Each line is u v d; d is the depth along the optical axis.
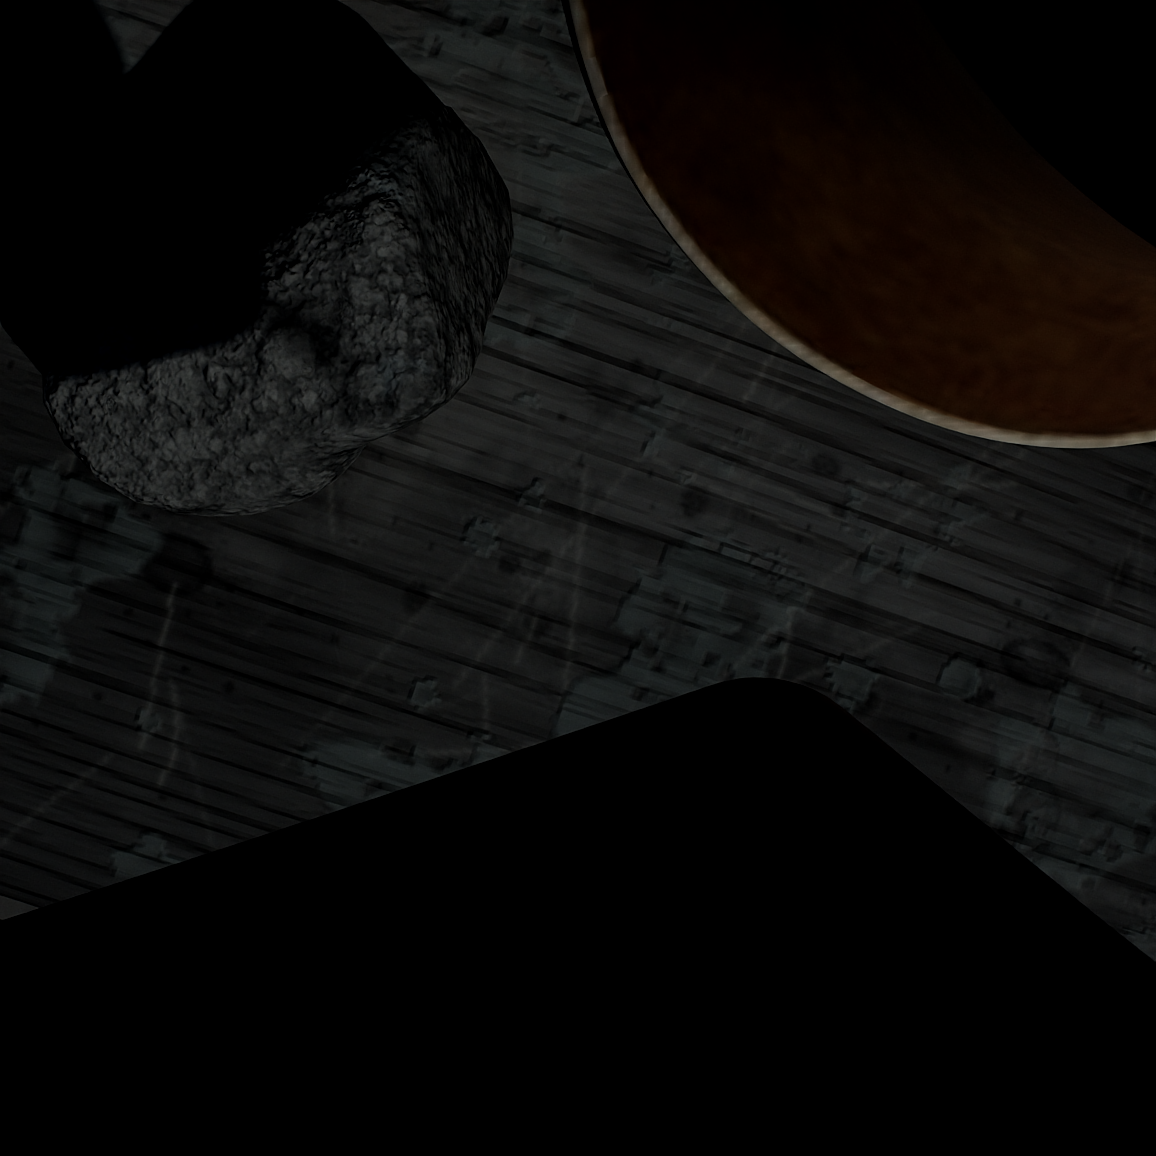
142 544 0.179
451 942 0.059
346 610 0.182
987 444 0.190
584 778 0.068
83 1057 0.060
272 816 0.182
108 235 0.166
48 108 0.175
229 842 0.182
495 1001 0.054
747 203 0.176
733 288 0.184
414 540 0.182
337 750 0.183
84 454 0.164
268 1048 0.056
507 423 0.183
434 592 0.183
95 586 0.179
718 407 0.186
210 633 0.180
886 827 0.056
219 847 0.181
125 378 0.158
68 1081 0.058
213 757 0.181
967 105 0.132
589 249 0.183
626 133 0.181
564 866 0.061
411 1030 0.054
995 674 0.191
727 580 0.187
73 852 0.180
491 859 0.064
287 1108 0.052
